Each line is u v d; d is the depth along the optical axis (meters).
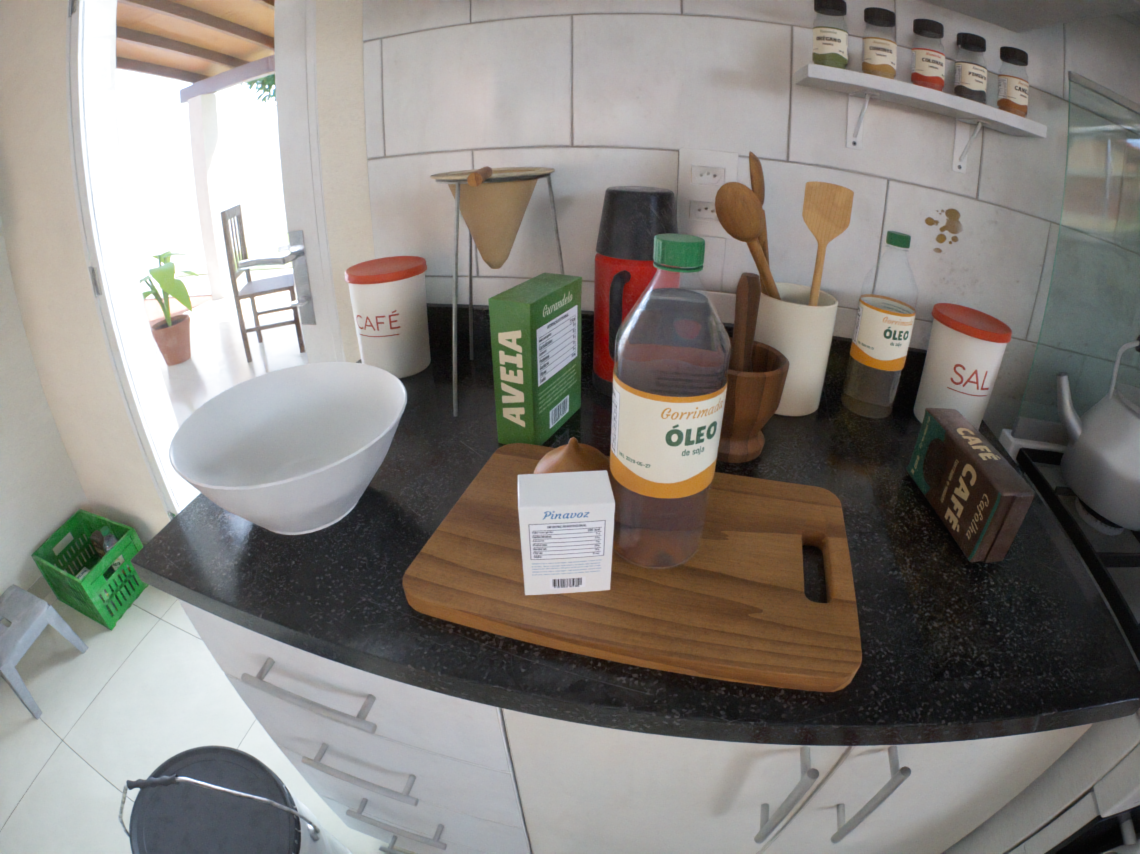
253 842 0.576
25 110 0.824
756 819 0.465
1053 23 0.367
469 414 0.699
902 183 0.637
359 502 0.537
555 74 0.673
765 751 0.390
